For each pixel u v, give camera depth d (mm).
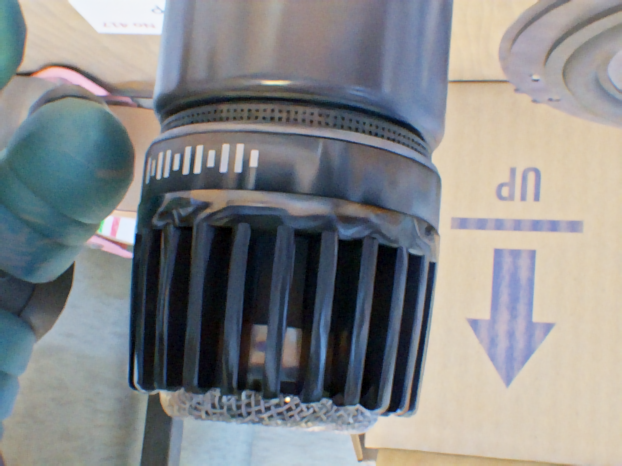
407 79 107
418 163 107
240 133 102
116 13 437
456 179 475
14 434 862
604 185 456
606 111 317
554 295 453
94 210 117
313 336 99
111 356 1017
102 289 995
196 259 101
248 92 104
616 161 457
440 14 112
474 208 471
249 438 1396
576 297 451
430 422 458
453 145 479
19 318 121
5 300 119
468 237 469
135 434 1073
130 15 438
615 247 450
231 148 102
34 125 115
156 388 103
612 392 439
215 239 102
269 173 101
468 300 464
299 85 102
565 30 266
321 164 101
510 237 464
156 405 1047
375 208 102
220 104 106
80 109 116
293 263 103
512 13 406
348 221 101
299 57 103
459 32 429
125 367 1046
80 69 518
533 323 454
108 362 1012
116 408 1031
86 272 965
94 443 991
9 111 522
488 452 449
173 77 109
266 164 101
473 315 462
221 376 99
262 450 1403
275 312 99
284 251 99
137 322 106
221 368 99
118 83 534
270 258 104
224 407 102
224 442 1310
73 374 949
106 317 1005
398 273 104
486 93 479
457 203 473
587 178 459
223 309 103
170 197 105
